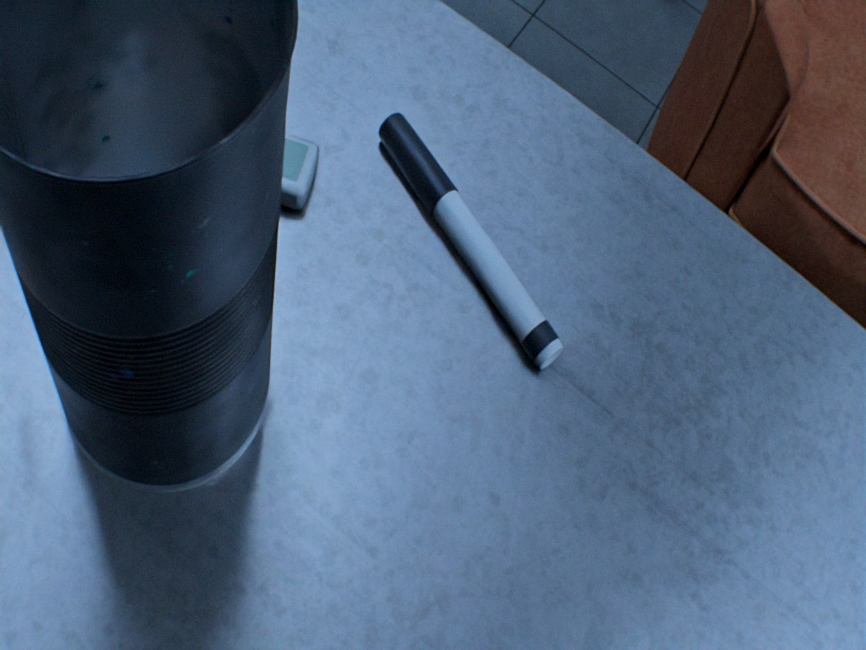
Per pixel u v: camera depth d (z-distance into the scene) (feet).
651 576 1.387
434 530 1.346
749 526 1.456
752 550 1.440
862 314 4.149
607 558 1.384
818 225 3.949
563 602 1.342
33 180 0.723
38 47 0.941
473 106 1.682
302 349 1.417
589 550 1.383
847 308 4.198
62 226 0.769
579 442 1.453
